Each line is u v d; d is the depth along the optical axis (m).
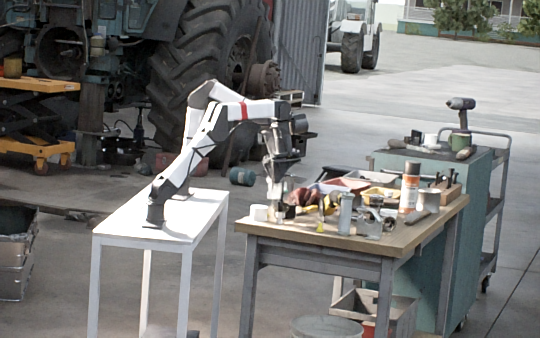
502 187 6.461
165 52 9.797
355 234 3.743
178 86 9.724
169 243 3.413
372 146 13.238
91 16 9.569
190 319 5.526
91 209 8.057
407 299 4.806
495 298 6.446
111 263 6.519
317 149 12.525
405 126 15.932
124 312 5.545
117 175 9.631
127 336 5.161
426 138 5.340
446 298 4.817
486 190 5.568
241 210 8.515
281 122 3.753
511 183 11.163
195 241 3.496
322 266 3.792
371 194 4.442
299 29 17.713
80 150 10.916
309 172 10.748
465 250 5.166
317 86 17.709
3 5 10.297
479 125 17.064
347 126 15.249
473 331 5.722
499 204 6.301
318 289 6.330
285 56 17.836
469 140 5.527
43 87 9.144
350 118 16.403
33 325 5.194
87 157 9.864
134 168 10.060
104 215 7.596
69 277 6.119
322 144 13.018
